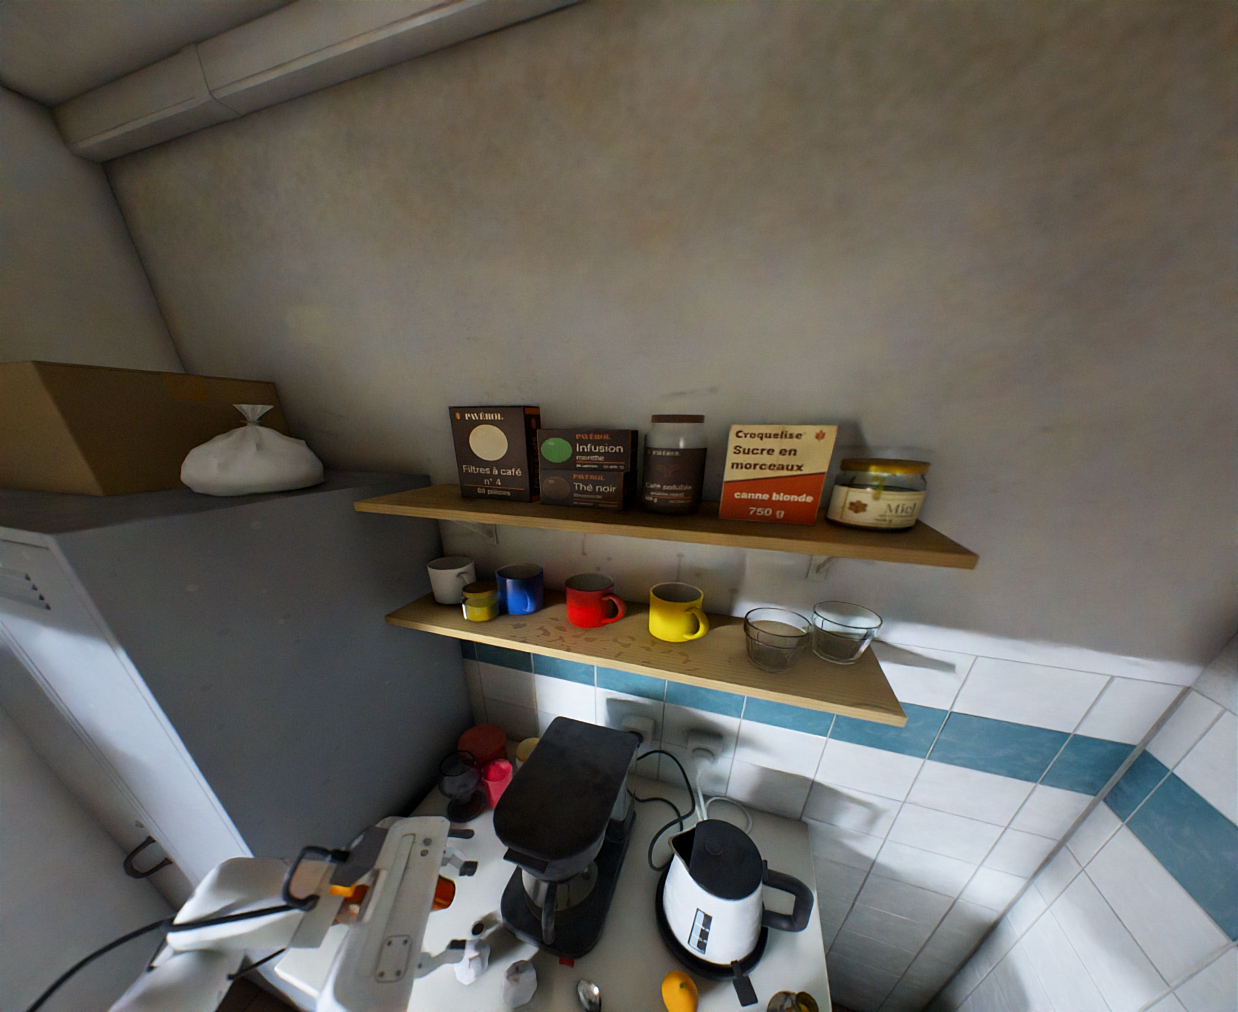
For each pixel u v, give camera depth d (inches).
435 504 22.92
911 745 27.05
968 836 28.48
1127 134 14.57
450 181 22.27
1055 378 17.73
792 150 17.49
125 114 25.08
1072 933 24.76
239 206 26.97
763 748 31.19
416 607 28.35
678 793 35.32
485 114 20.51
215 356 33.10
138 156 27.89
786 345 20.38
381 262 25.39
